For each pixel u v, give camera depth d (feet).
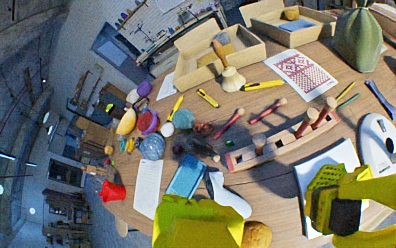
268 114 0.739
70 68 6.234
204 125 0.994
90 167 2.048
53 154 9.095
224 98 1.062
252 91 0.916
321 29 0.468
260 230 0.409
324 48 0.541
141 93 2.130
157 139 1.111
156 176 1.100
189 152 1.013
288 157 0.556
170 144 1.197
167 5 4.414
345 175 0.205
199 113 1.160
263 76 0.908
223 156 0.822
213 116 1.042
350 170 0.215
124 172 1.509
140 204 1.044
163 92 1.846
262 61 0.983
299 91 0.649
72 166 11.706
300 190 0.408
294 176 0.485
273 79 0.834
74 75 7.053
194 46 1.701
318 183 0.320
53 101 8.739
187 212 0.196
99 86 9.154
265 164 0.628
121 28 5.137
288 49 0.832
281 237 0.341
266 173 0.600
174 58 6.544
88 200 8.830
